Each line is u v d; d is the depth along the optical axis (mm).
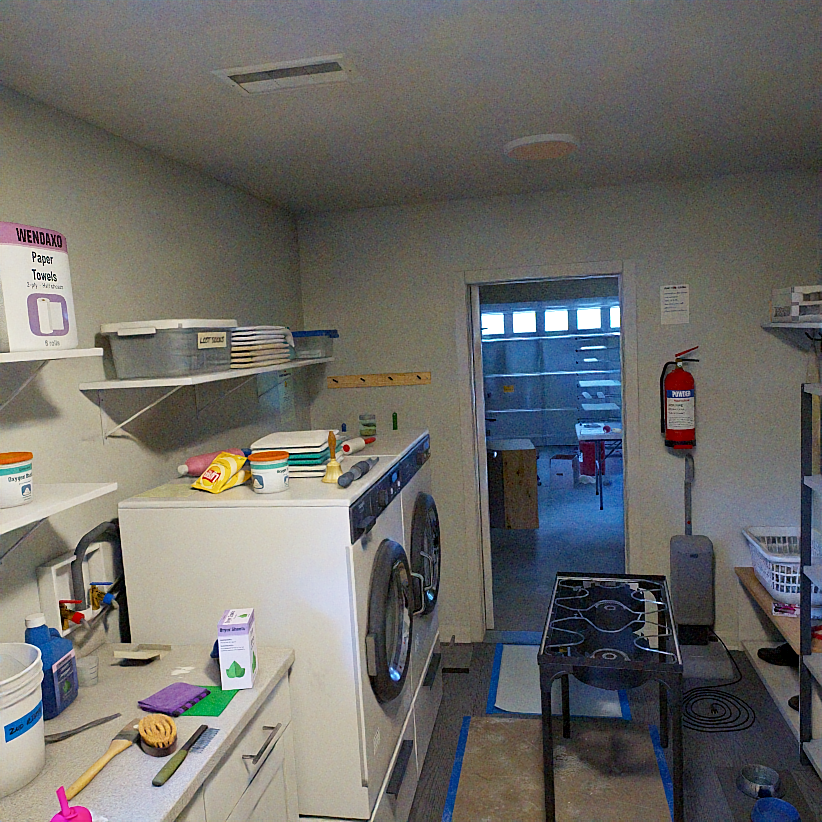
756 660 3606
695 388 3757
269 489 2139
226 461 2244
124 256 2373
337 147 2661
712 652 3674
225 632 1812
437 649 3391
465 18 1616
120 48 1672
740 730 3108
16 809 1398
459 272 3894
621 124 2566
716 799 2676
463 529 4078
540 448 10455
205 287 2931
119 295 2338
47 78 1830
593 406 9151
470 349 4003
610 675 2309
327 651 2072
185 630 2150
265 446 2352
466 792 2796
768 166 3457
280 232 3790
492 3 1548
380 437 3166
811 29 1792
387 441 3037
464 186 3525
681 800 2246
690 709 3298
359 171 3073
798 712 3119
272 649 2055
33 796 1436
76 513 2089
